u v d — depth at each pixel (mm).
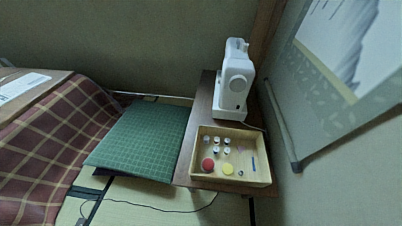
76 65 1025
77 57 963
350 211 218
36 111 581
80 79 772
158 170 648
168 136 773
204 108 660
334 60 277
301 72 390
